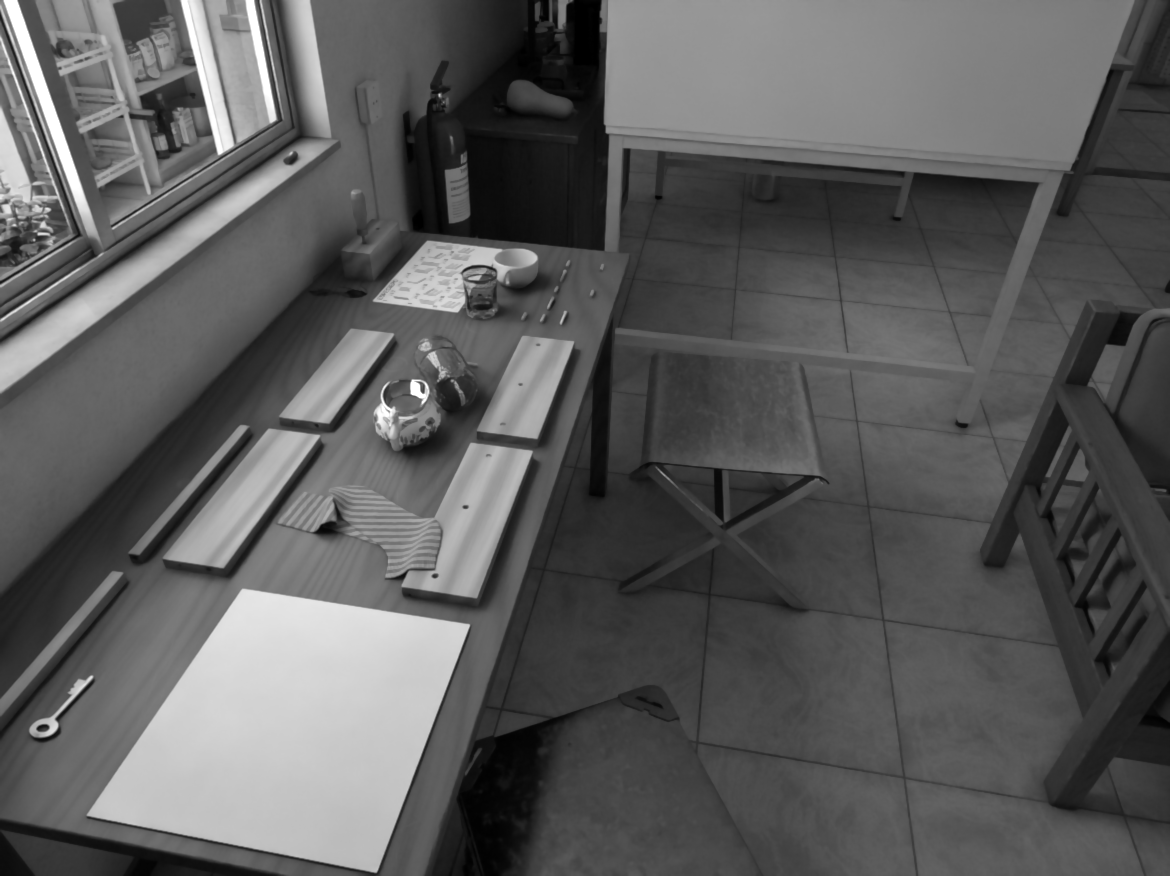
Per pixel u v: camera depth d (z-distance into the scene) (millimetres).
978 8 2117
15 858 1150
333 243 2047
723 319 3427
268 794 942
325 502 1331
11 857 1143
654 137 2456
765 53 2259
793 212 4367
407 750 990
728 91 2332
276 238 1781
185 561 1202
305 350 1703
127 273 1387
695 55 2291
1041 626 2169
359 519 1302
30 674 1042
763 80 2300
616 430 2796
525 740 1470
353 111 2062
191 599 1169
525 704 1935
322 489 1363
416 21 2380
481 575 1197
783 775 1812
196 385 1565
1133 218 4438
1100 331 1883
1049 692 2005
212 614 1149
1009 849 1696
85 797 936
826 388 3037
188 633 1122
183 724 1009
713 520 2034
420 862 889
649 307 3490
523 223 2780
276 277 1801
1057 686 2019
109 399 1339
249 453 1403
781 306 3532
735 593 2229
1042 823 1742
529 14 3102
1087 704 1700
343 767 970
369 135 2151
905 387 3058
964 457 2733
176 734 998
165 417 1486
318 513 1311
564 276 1996
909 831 1720
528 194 2717
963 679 2028
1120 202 4621
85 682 1050
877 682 2013
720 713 1931
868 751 1864
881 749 1869
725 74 2307
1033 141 2279
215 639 1112
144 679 1062
